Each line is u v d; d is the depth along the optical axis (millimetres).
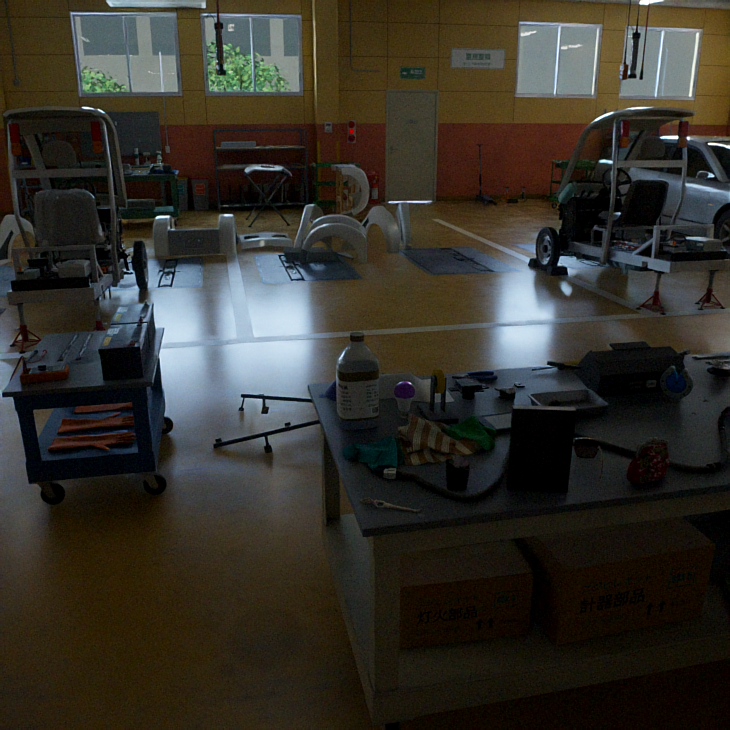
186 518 2909
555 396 2168
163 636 2237
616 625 1893
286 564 2607
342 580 2135
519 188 14452
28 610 2351
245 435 3677
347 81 13081
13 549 2690
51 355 3165
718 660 2119
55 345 3306
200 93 12625
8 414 3941
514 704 1970
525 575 1837
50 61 11955
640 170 9730
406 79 13288
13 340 5282
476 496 1613
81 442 3041
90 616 2326
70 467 2920
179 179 12585
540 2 13327
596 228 6865
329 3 12306
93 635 2238
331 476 2424
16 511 2955
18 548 2697
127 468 2974
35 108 5150
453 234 10073
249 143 12507
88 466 2935
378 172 13747
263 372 4593
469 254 8573
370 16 12792
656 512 1702
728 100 14774
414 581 1808
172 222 8902
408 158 13792
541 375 2407
